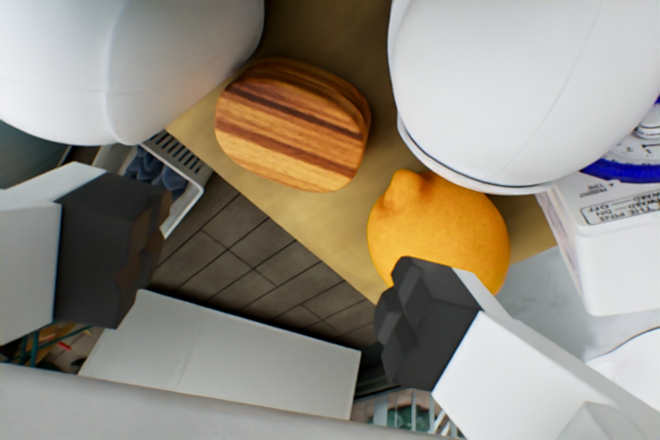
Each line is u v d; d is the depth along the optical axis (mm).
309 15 182
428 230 177
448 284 62
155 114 121
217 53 144
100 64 101
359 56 190
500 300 364
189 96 136
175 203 1463
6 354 2208
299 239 280
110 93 105
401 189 190
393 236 185
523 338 52
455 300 57
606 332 369
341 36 186
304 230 273
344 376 1692
